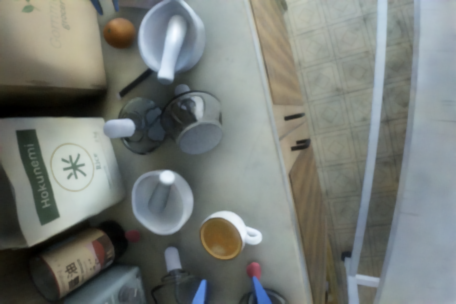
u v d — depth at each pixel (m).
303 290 0.354
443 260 0.429
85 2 0.418
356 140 1.062
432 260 0.437
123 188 0.456
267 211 0.362
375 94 0.840
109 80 0.448
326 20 1.051
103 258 0.412
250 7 0.420
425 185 0.433
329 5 1.038
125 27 0.377
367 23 0.991
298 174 0.521
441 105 0.410
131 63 0.425
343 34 1.032
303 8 1.081
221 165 0.381
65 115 0.506
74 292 0.384
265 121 0.348
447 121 0.408
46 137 0.348
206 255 0.411
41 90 0.344
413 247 0.450
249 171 0.365
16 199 0.287
